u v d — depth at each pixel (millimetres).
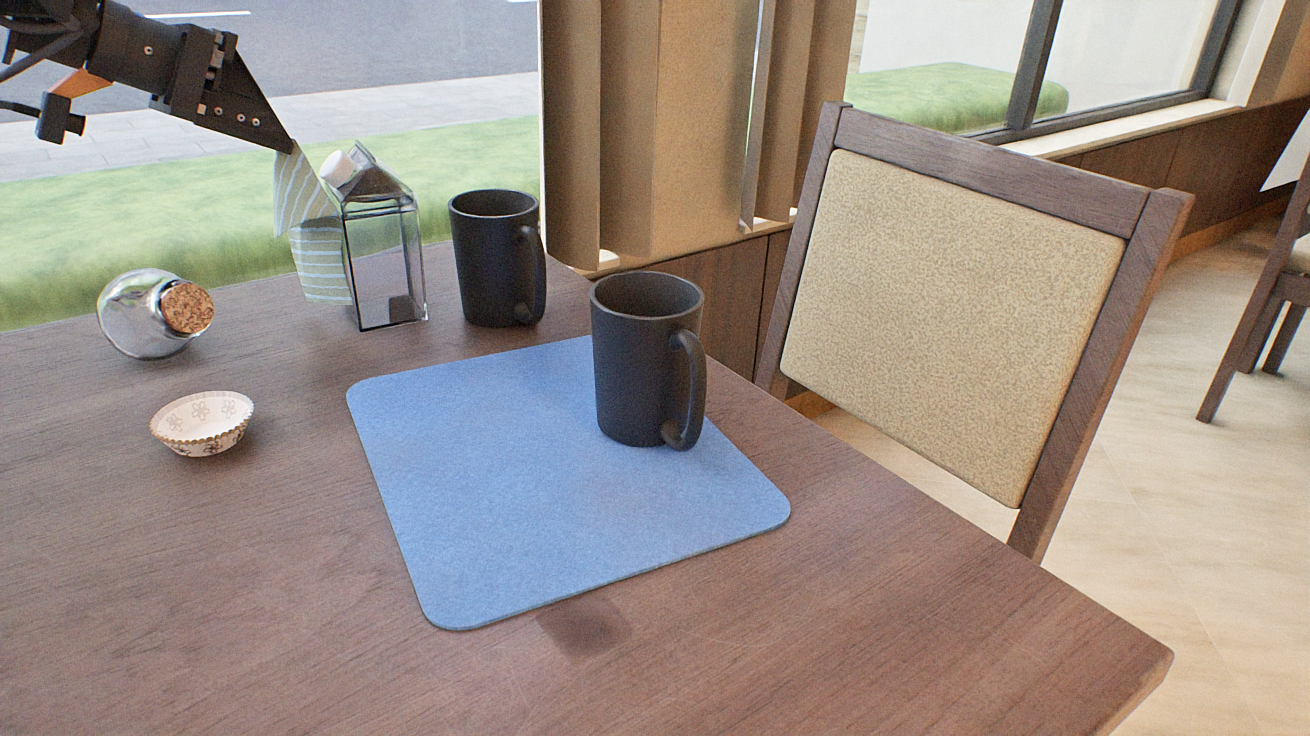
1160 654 517
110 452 654
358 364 785
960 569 575
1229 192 3201
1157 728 1356
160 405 713
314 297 852
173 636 500
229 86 712
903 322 1000
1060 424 870
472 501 613
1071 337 845
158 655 488
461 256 825
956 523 617
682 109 1476
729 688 483
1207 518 1828
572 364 793
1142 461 2006
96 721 449
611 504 616
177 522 587
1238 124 2976
